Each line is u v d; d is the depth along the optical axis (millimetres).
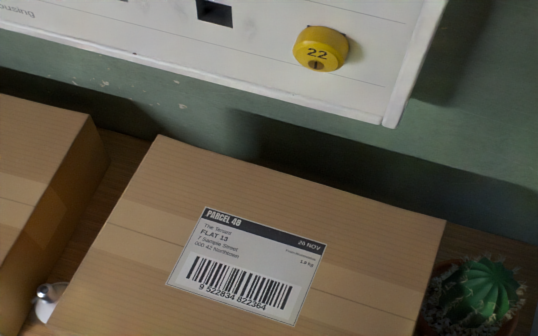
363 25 407
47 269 659
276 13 421
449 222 720
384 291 515
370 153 637
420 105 542
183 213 541
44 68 674
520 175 594
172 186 553
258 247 529
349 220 544
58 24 508
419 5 378
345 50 421
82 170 665
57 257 675
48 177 608
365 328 500
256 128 658
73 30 509
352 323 501
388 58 429
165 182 555
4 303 591
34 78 701
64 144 626
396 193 697
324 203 551
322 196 554
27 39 631
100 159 704
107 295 505
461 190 650
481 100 512
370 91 468
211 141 714
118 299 504
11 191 599
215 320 499
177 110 672
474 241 709
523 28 431
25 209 591
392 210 550
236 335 494
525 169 583
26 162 615
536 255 703
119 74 640
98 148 689
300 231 537
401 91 452
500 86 490
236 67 490
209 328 495
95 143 677
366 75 452
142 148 751
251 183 557
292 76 479
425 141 589
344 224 542
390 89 459
